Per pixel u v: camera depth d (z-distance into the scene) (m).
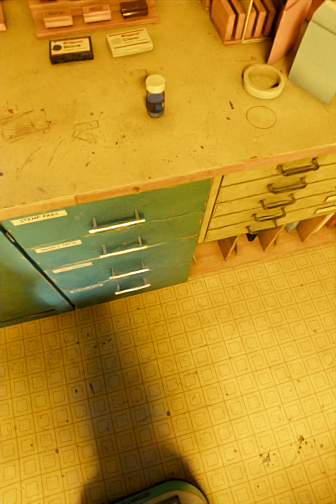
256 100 0.746
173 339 1.396
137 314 1.430
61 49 0.760
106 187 0.638
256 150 0.690
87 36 0.782
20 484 1.168
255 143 0.697
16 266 0.857
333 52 0.662
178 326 1.418
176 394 1.314
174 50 0.800
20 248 0.805
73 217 0.721
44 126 0.690
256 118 0.724
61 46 0.764
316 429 1.284
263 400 1.320
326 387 1.348
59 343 1.369
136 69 0.768
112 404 1.290
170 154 0.676
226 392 1.325
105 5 0.802
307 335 1.429
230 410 1.300
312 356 1.395
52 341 1.371
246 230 1.087
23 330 1.383
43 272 0.969
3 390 1.288
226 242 1.344
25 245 0.774
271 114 0.731
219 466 1.222
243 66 0.789
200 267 1.413
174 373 1.344
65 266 0.935
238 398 1.319
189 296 1.472
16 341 1.364
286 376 1.359
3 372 1.314
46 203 0.627
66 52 0.756
